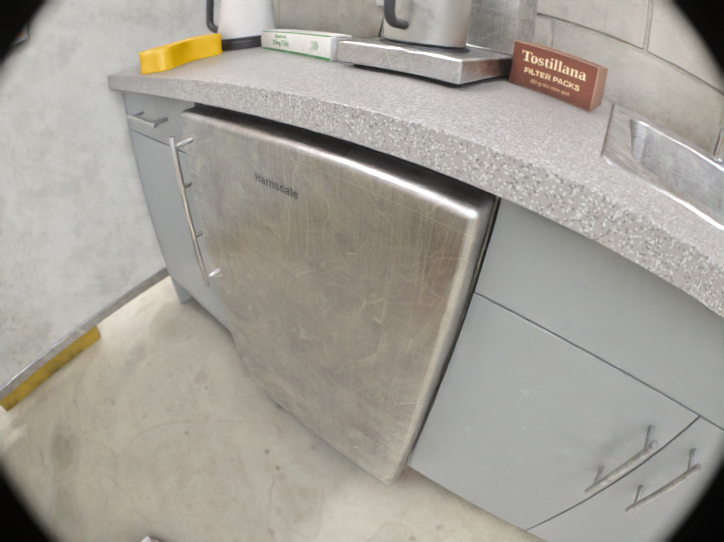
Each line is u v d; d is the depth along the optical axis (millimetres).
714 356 233
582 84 448
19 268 759
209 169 591
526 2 493
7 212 668
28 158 672
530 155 276
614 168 284
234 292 783
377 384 589
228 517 776
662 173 525
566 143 317
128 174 995
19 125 602
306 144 428
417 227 375
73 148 791
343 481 891
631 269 277
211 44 702
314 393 787
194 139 577
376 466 810
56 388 978
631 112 564
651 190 259
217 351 1203
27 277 794
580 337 350
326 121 377
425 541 753
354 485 883
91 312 1058
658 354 286
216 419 1007
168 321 1287
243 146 494
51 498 658
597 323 328
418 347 472
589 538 500
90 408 954
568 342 365
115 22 692
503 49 548
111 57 749
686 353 260
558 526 546
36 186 730
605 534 462
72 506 668
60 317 947
